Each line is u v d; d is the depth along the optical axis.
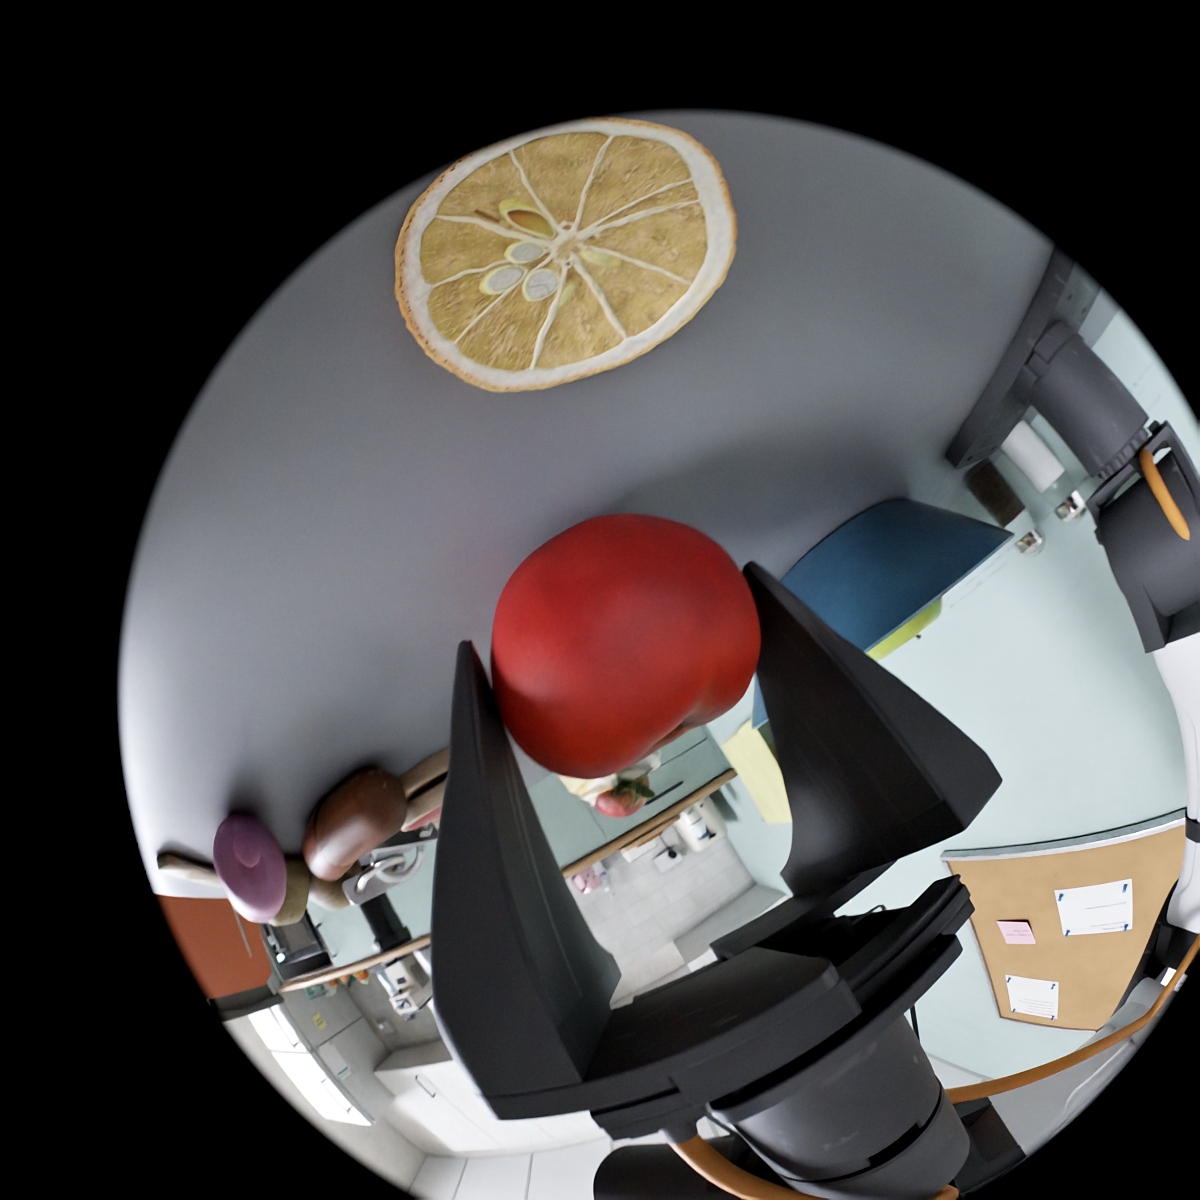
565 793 1.085
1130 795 0.178
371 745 0.101
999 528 0.138
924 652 0.432
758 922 0.115
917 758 0.061
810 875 0.115
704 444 0.081
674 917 1.513
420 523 0.054
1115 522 0.067
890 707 0.067
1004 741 0.356
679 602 0.061
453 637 0.090
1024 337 0.051
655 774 1.167
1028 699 0.307
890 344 0.063
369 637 0.066
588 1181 0.485
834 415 0.089
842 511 0.164
